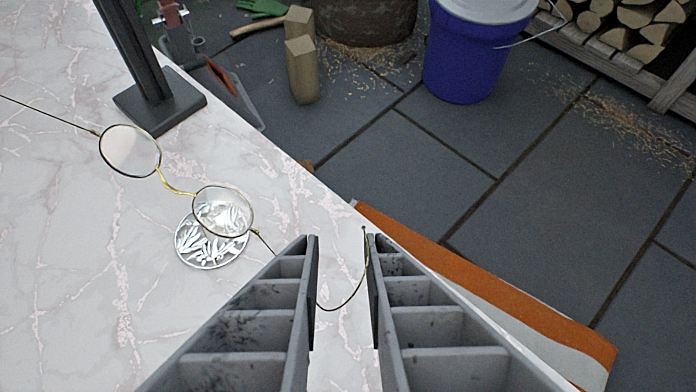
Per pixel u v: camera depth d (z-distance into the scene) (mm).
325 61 1658
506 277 1210
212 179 359
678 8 1336
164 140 380
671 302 1174
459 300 95
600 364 1039
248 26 1711
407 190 1357
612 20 1625
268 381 78
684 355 1102
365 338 293
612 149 1446
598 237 1276
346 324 297
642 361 1094
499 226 1294
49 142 378
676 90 1437
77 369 281
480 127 1493
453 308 92
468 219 1306
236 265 319
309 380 279
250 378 78
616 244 1264
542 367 283
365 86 1590
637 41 1519
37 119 392
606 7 1475
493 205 1331
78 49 441
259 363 77
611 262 1235
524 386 74
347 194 1348
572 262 1234
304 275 109
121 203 346
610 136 1475
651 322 1145
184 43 1202
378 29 1632
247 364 77
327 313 301
